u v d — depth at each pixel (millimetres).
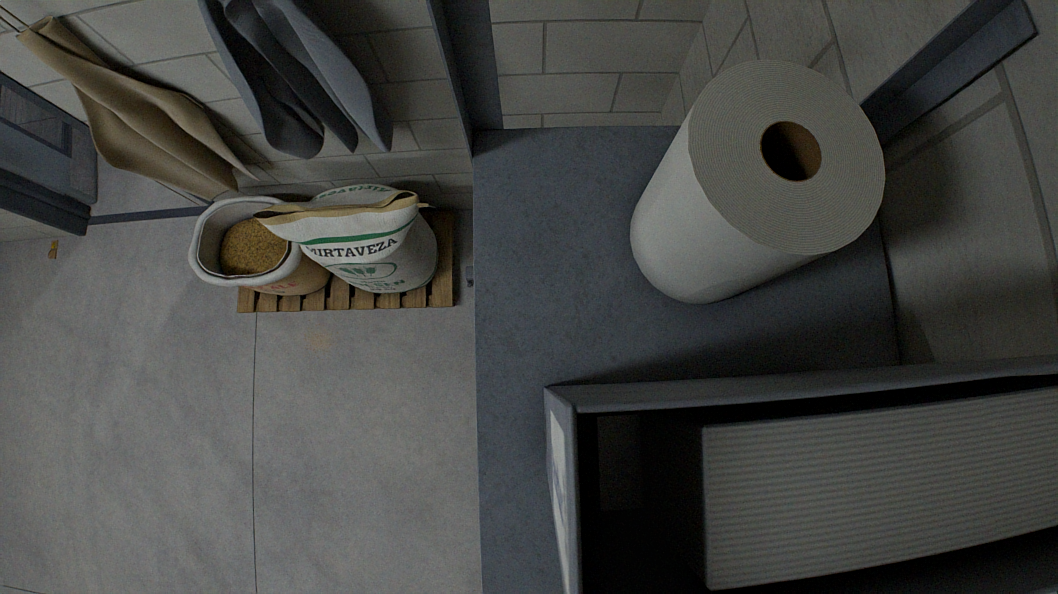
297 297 2069
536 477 453
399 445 2015
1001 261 351
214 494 1976
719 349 473
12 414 2042
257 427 2032
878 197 292
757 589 156
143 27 912
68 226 2102
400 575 1912
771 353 472
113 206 2244
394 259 1631
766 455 150
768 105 305
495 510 448
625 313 481
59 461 1999
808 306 480
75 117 1203
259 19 824
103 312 2138
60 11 818
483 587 434
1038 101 302
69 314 2139
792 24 660
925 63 388
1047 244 306
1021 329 332
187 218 2222
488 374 472
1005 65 327
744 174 296
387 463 2001
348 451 2012
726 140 300
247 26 814
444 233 2113
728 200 293
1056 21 276
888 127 467
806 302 481
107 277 2172
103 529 1939
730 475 149
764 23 744
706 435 152
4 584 1874
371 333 2106
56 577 1889
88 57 930
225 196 1890
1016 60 316
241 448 2015
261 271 1834
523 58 1154
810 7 607
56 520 1943
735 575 143
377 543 1938
